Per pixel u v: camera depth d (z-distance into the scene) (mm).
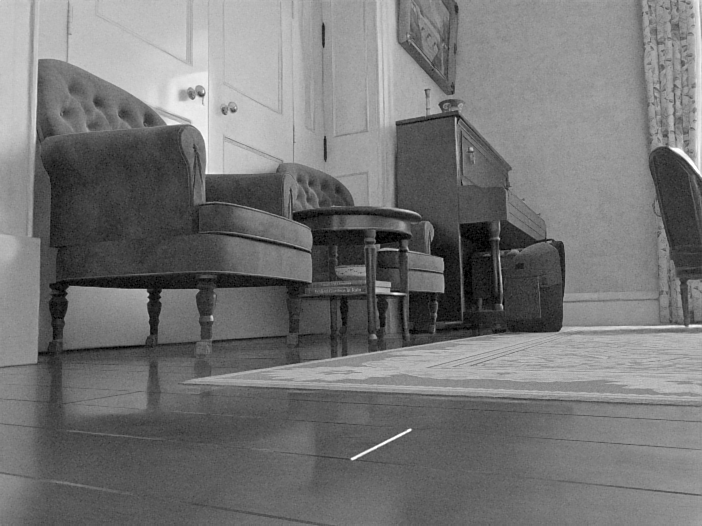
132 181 1502
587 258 4379
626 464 372
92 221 1546
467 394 696
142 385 881
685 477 341
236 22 2876
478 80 4857
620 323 4225
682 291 3310
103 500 318
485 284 3757
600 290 4323
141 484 348
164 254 1430
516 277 2889
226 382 863
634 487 323
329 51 3626
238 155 2828
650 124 4109
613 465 371
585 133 4449
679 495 308
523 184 4630
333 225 2033
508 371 934
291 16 3328
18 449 451
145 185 1486
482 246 4240
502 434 473
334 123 3567
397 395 717
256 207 1941
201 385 865
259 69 3031
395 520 278
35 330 1391
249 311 2814
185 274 1411
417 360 1200
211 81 2660
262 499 315
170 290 2351
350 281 2132
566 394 658
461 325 4691
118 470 382
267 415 587
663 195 3195
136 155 1460
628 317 4205
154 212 1474
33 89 1457
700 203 2936
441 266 2886
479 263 3785
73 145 1537
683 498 303
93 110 1811
